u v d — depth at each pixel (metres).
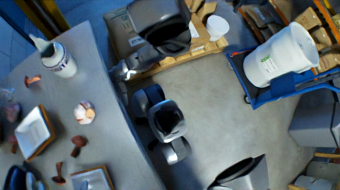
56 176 0.280
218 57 1.407
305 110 1.397
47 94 0.297
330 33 0.813
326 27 1.437
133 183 0.329
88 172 0.267
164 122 0.441
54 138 0.287
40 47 0.211
